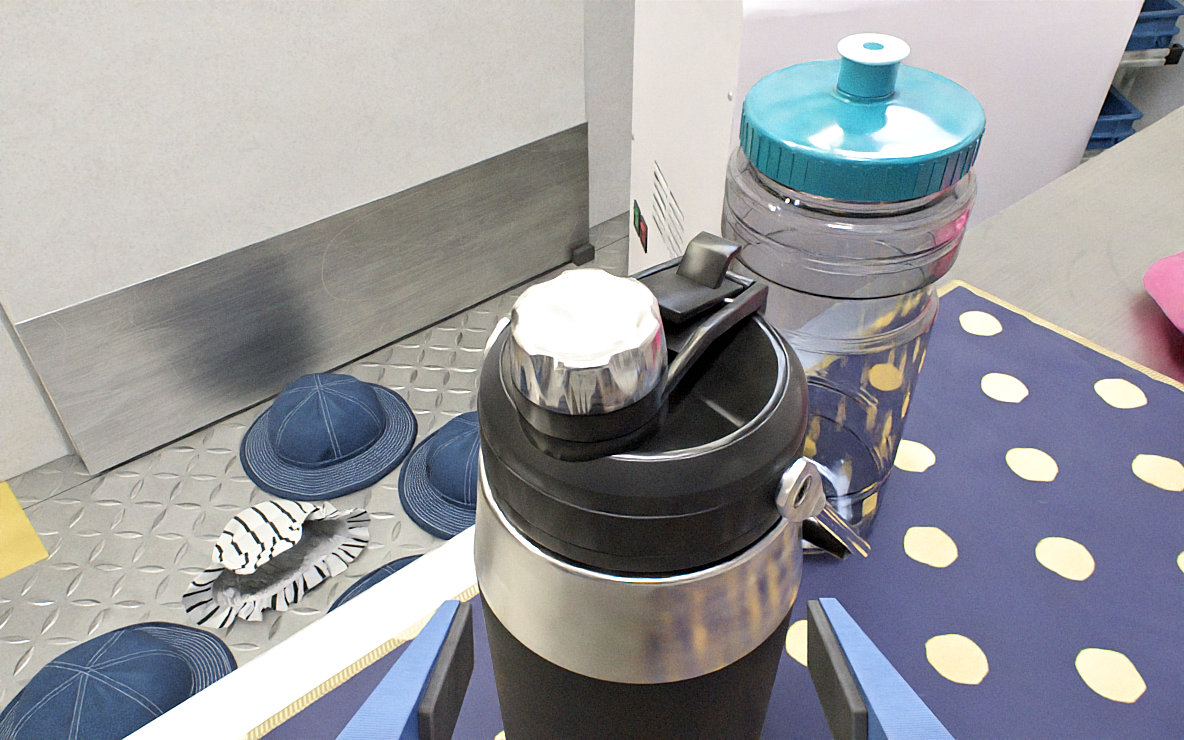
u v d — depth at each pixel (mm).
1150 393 454
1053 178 785
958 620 360
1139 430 435
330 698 336
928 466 417
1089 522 396
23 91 1309
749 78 676
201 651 1378
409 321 1917
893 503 402
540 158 1930
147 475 1656
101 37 1334
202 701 337
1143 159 622
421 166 1755
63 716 1217
